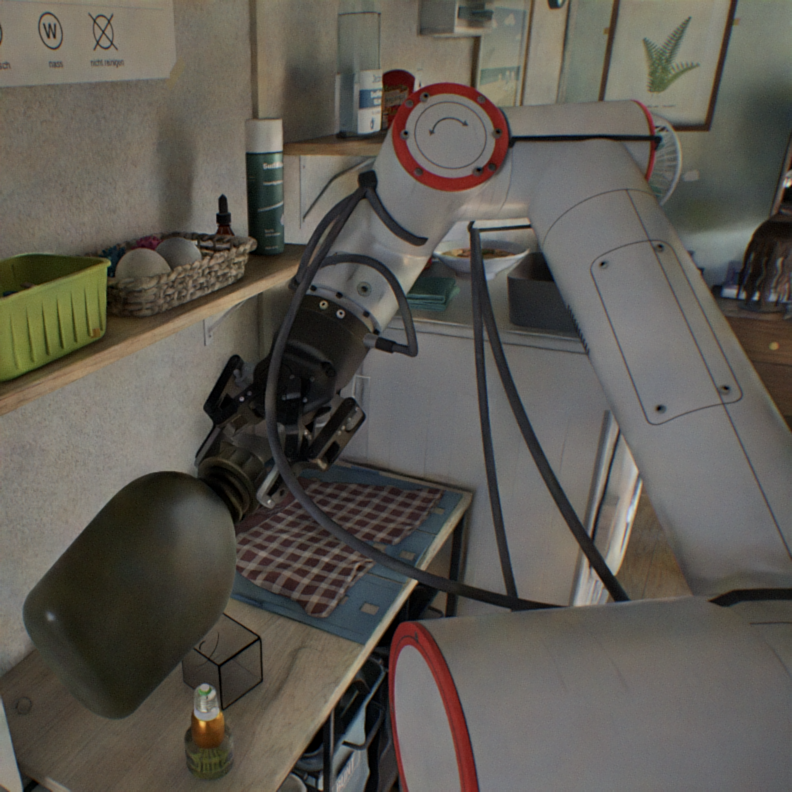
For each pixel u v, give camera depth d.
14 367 0.740
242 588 1.204
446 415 1.456
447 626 0.340
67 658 0.476
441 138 0.512
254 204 1.169
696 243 3.133
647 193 0.492
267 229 1.179
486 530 1.505
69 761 0.917
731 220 3.038
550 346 1.298
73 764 0.913
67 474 1.109
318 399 0.601
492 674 0.310
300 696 0.994
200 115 1.201
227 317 1.388
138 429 1.231
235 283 1.052
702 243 3.122
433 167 0.508
